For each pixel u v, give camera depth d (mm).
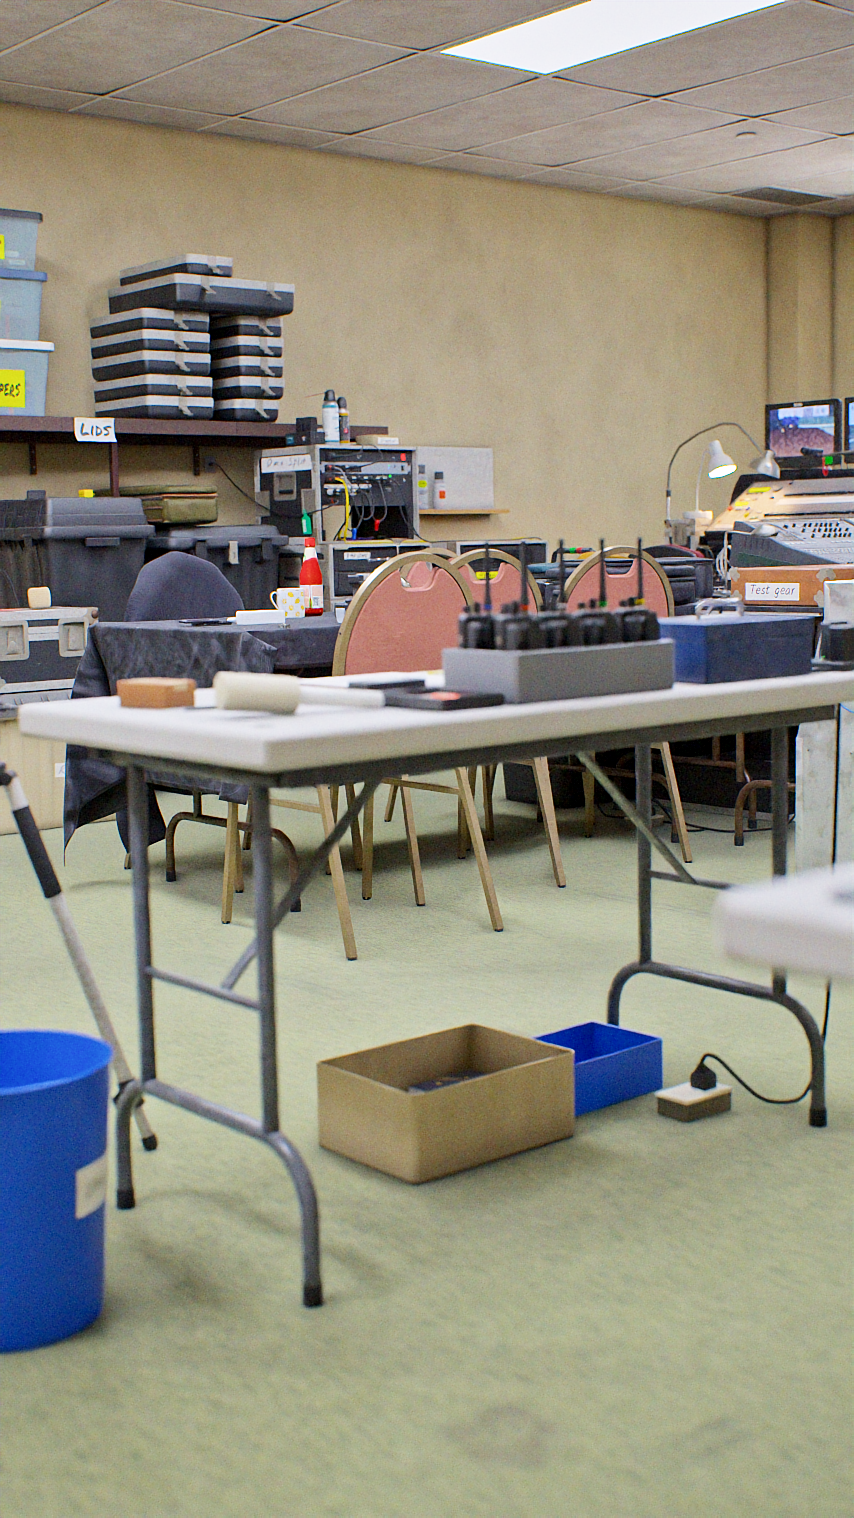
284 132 7717
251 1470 1881
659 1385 2049
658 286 9539
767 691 2654
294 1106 3092
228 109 7289
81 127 7322
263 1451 1919
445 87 6992
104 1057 2300
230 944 4354
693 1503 1798
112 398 7307
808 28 6286
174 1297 2317
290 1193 2679
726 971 3978
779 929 1072
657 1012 3649
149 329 7047
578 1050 3240
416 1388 2054
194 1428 1973
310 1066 3326
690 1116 2964
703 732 2658
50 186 7254
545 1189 2672
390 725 2204
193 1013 3720
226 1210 2616
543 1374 2082
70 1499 1831
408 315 8477
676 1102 2975
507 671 2366
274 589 7326
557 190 9023
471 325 8730
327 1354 2145
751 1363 2098
